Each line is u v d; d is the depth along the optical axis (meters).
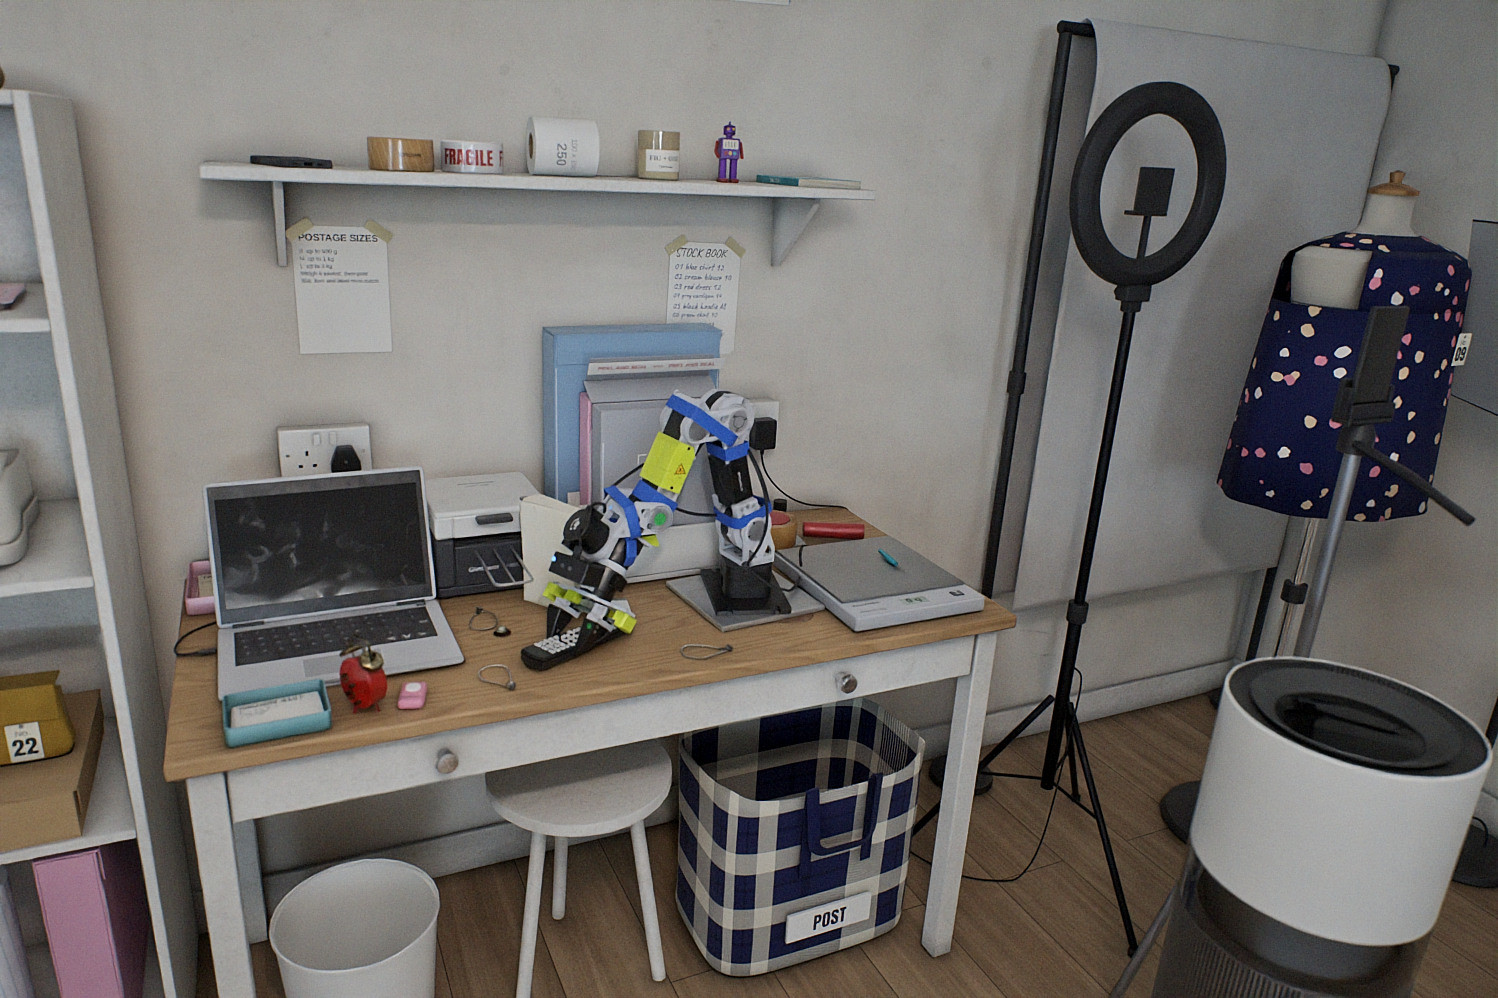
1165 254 1.854
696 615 1.689
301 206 1.639
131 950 1.655
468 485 1.784
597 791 1.696
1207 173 1.836
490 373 1.854
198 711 1.336
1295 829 0.985
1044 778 2.191
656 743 1.842
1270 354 1.994
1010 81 2.119
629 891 2.120
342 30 1.585
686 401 1.566
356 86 1.617
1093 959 2.001
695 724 1.566
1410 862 0.957
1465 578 2.458
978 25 2.047
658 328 1.870
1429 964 2.031
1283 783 0.986
